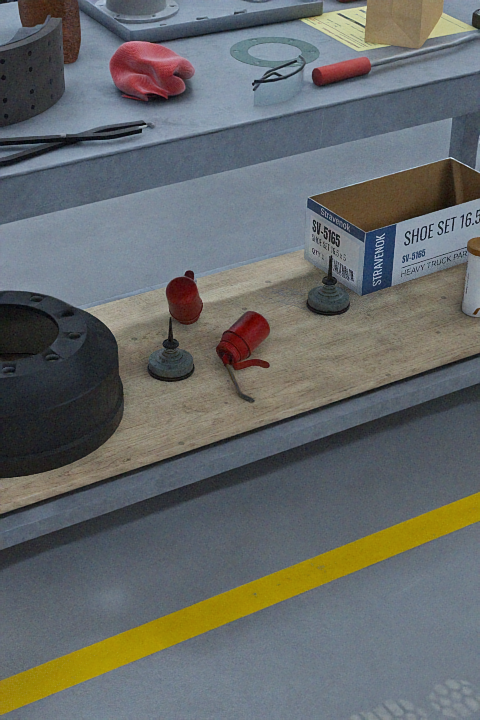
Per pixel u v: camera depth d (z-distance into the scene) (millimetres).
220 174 4336
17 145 2283
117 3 2804
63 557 2797
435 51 2664
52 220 4049
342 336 3139
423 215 3293
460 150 3640
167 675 2528
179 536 2859
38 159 2238
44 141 2270
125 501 2696
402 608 2689
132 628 2629
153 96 2445
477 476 3050
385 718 2451
